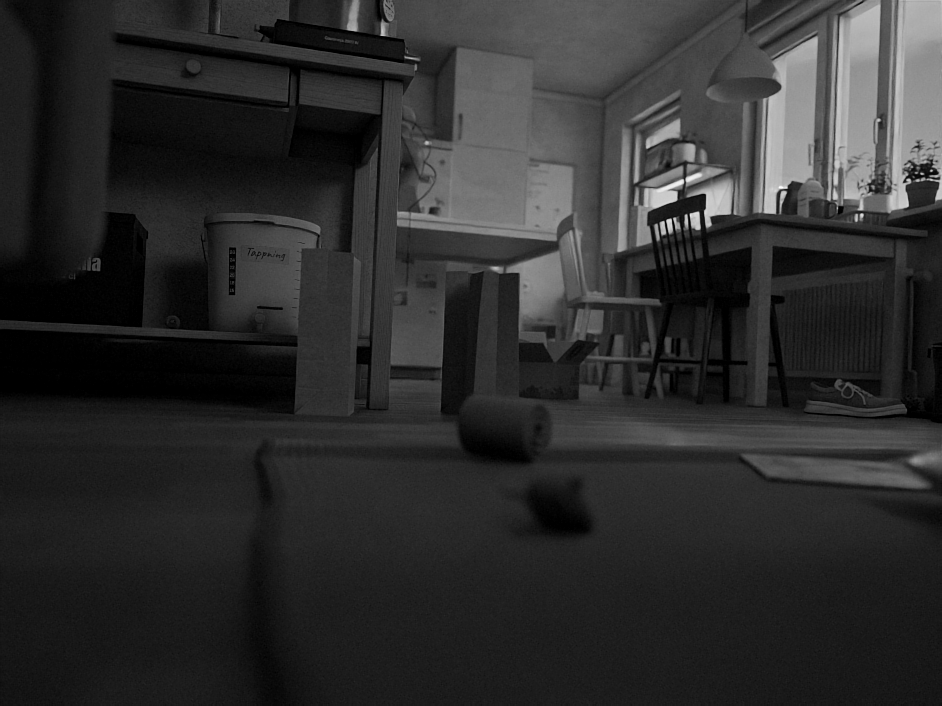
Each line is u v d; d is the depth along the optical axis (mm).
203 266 2161
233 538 447
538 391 2824
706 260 3038
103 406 1469
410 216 4177
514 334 1594
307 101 1712
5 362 2025
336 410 1486
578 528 474
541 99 6539
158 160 2129
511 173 5822
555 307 6569
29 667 254
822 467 860
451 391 1739
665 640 294
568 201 6591
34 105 469
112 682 246
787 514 584
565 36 5457
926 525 557
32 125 469
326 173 2255
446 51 5807
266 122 1812
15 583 344
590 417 1810
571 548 440
